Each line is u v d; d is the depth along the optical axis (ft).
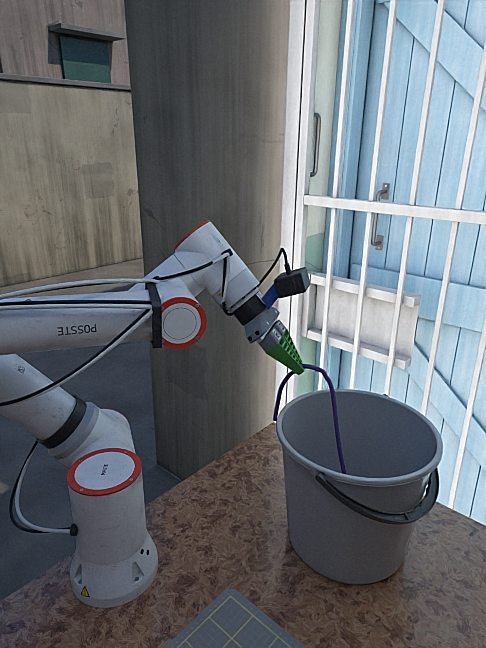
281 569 2.850
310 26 3.903
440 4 3.272
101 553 2.559
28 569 5.854
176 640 2.453
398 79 4.295
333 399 2.755
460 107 4.022
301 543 2.831
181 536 3.075
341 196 4.684
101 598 2.604
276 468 3.693
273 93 4.408
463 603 2.667
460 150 4.103
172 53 5.128
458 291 4.370
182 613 2.594
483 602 2.676
